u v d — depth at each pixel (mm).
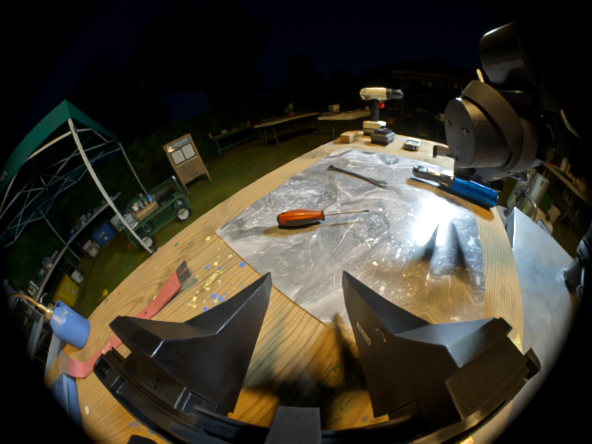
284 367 103
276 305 155
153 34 1100
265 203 319
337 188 315
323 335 123
